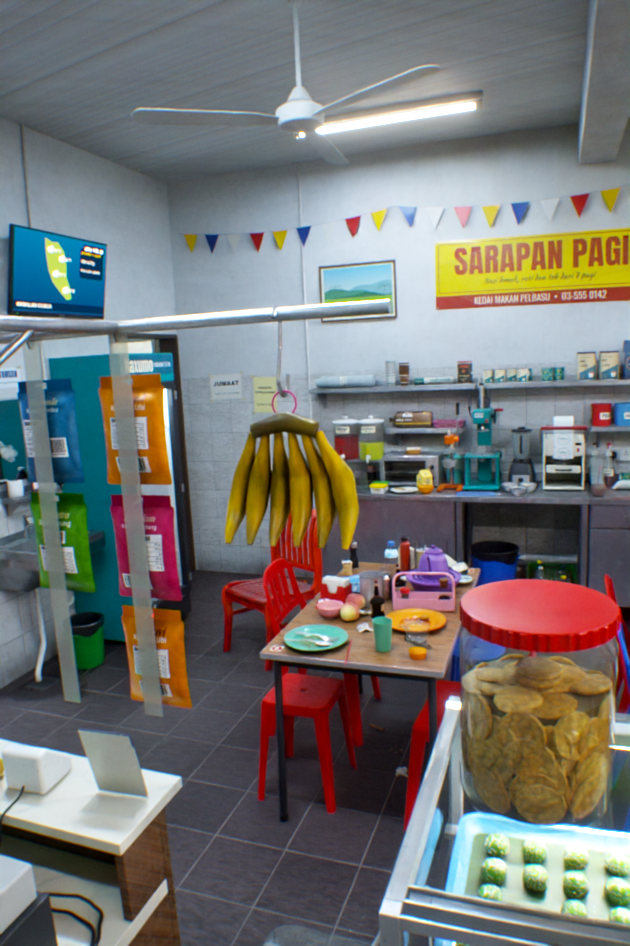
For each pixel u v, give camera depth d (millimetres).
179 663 1037
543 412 4940
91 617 4356
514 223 4786
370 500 4838
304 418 884
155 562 1009
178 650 1034
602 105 3443
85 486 4399
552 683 660
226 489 5937
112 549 4411
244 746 3265
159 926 1177
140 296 5312
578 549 4968
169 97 3799
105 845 1080
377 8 2910
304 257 5349
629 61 2895
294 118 2708
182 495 4857
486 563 4713
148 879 1146
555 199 4639
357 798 2825
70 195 4508
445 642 2576
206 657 4306
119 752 1150
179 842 2597
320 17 2971
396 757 3110
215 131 4421
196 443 5961
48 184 4304
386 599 3074
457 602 2989
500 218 4811
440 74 3660
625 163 4478
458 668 3131
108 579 4464
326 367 5442
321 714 2710
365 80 3706
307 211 5278
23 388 1058
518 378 4785
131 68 3384
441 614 2801
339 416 5475
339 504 882
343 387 5243
